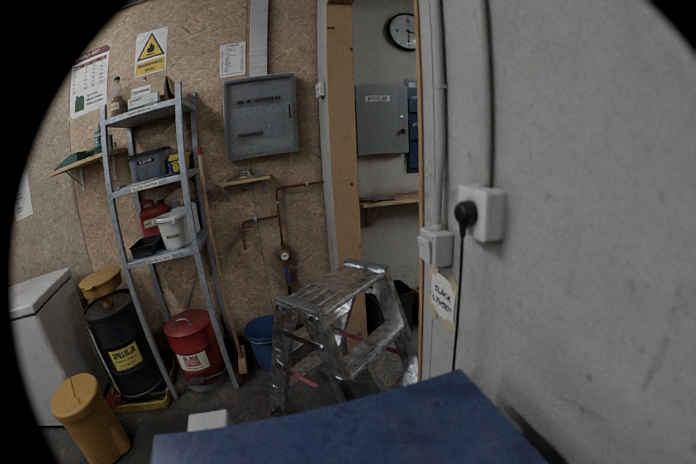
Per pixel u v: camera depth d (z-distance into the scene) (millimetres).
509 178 501
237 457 370
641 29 205
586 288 395
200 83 1436
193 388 1713
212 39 1346
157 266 1725
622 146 295
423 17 591
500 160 510
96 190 1386
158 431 1385
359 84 1783
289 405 1678
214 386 1753
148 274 1715
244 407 1641
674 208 250
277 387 1401
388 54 1759
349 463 376
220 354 1814
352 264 1427
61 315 1204
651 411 298
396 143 1929
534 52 368
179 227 1392
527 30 361
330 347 1076
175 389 1642
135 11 1030
